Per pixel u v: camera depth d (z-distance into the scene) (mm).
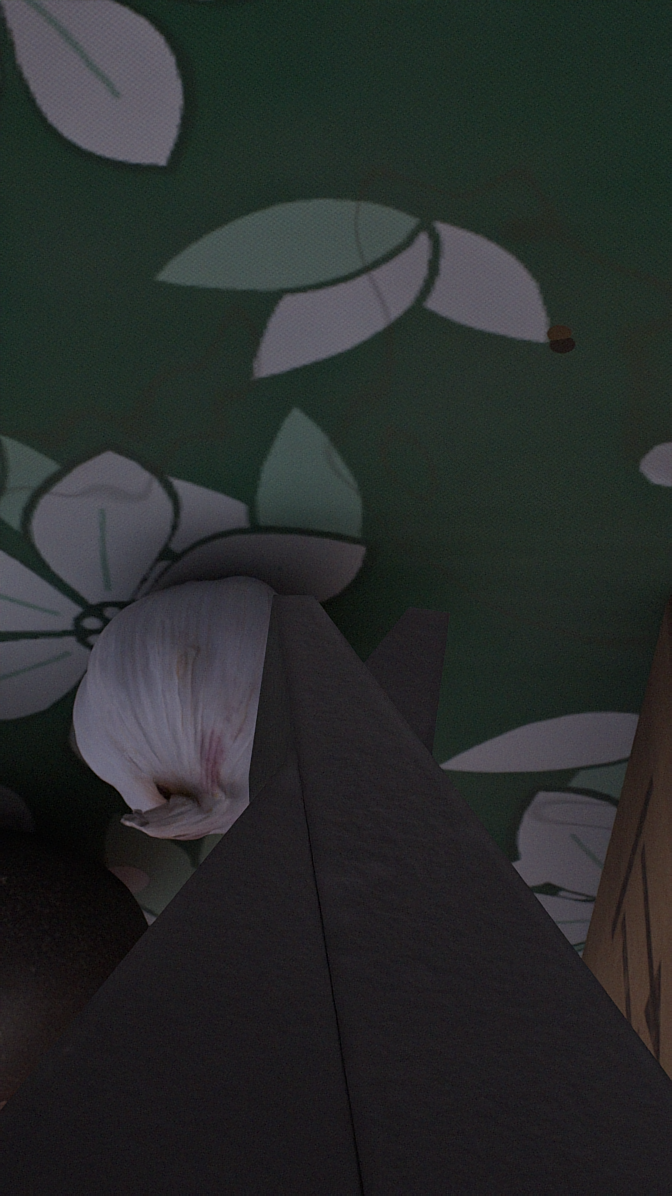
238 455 499
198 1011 84
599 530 517
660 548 522
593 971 611
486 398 489
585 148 441
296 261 462
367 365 482
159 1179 78
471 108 435
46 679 554
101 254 459
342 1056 84
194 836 512
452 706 562
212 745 505
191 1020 84
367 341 477
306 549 521
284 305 470
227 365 481
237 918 88
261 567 526
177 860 608
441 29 422
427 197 450
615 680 555
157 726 504
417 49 425
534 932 89
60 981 544
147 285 465
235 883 90
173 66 427
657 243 459
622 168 445
